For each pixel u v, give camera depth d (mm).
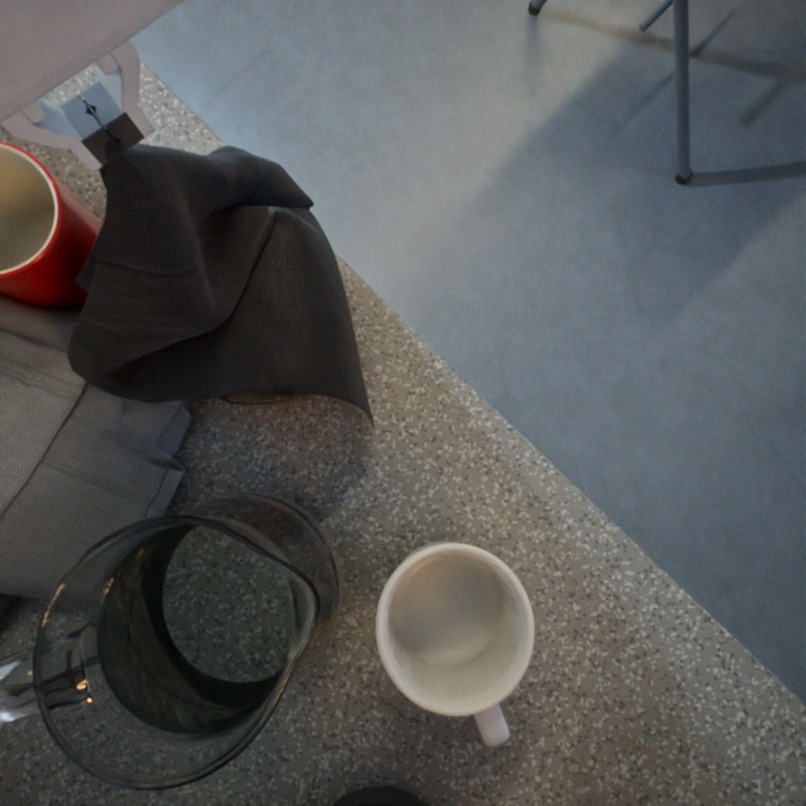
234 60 1529
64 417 493
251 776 496
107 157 299
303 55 1531
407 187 1498
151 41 1532
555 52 1533
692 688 504
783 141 1510
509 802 495
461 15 1542
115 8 246
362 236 1485
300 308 448
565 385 1449
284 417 526
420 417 526
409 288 1472
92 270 429
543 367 1453
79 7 239
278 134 1511
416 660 475
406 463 522
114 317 408
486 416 526
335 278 492
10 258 532
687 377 1452
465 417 526
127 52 269
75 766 497
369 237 1485
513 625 445
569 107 1519
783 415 1443
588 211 1493
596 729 501
